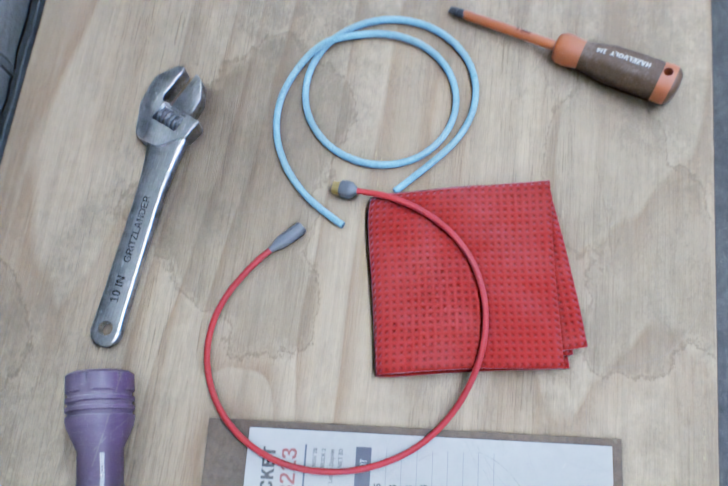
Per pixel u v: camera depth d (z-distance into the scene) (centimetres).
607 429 46.6
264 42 54.9
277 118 52.5
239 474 45.9
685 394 47.1
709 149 51.8
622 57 50.7
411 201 49.7
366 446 46.1
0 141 53.9
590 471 45.4
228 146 52.6
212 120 53.2
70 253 50.5
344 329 48.7
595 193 51.1
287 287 49.6
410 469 45.7
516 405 47.1
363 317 48.9
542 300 47.7
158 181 50.7
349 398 47.4
